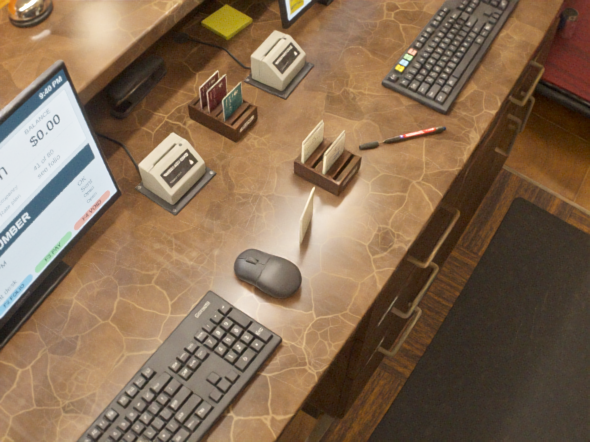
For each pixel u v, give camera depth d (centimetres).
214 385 99.1
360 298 109.4
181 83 134.0
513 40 143.7
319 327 106.6
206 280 110.6
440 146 126.5
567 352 199.0
